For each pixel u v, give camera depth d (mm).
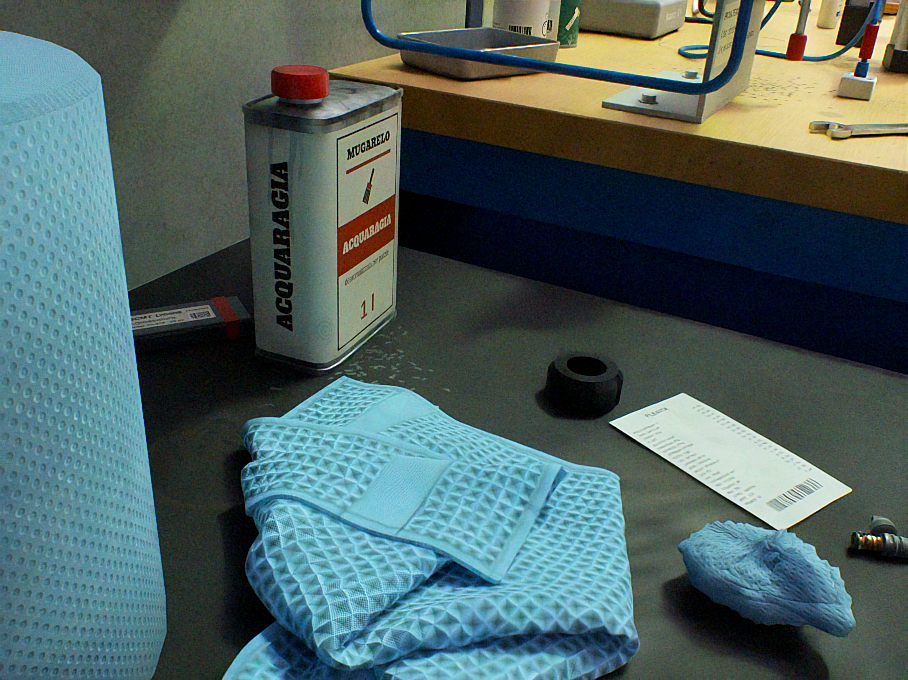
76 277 269
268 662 361
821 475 522
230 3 724
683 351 658
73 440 280
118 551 318
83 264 272
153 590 359
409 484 439
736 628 411
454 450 492
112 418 302
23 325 251
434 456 480
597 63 987
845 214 708
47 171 248
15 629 279
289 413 543
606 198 796
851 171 674
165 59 678
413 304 702
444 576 402
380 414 519
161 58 674
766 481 513
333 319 583
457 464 451
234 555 434
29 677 289
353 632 353
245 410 550
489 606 366
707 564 409
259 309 590
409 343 643
